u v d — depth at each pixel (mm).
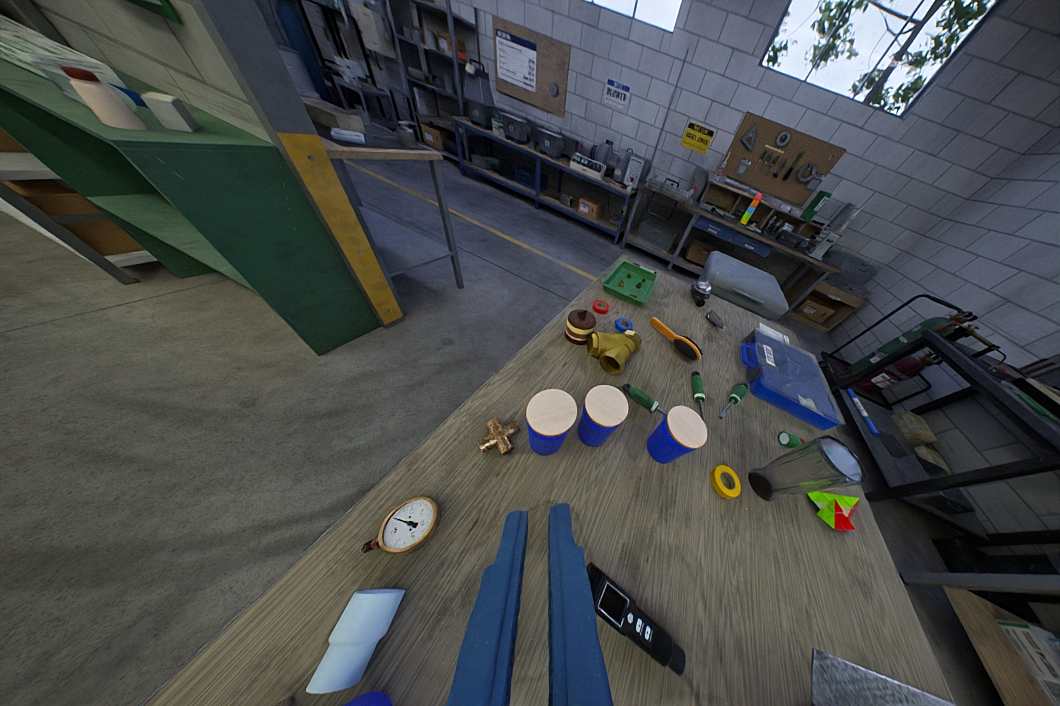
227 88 729
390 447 1008
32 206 927
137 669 567
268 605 260
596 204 3286
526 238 2741
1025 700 887
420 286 1720
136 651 581
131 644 585
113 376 915
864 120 2376
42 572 615
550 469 435
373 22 2987
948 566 1353
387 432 1042
